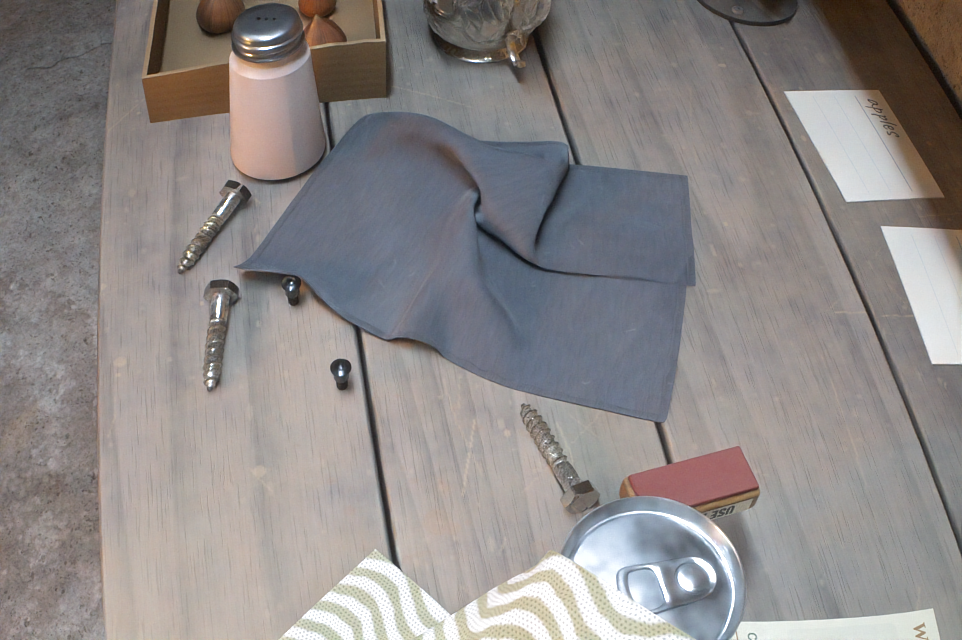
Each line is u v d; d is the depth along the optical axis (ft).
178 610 1.825
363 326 2.052
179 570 1.852
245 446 1.950
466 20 2.231
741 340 2.119
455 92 2.333
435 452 1.974
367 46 2.172
